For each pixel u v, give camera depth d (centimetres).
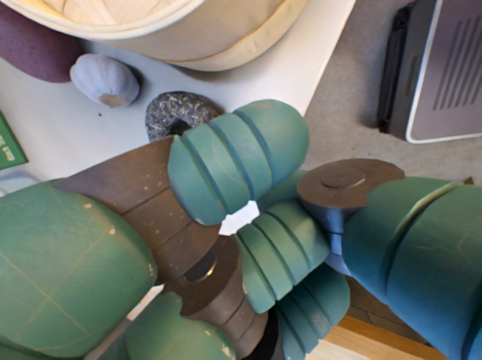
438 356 46.6
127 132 21.1
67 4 7.6
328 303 6.2
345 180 5.1
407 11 64.6
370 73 80.8
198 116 13.8
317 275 6.7
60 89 20.0
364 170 5.2
